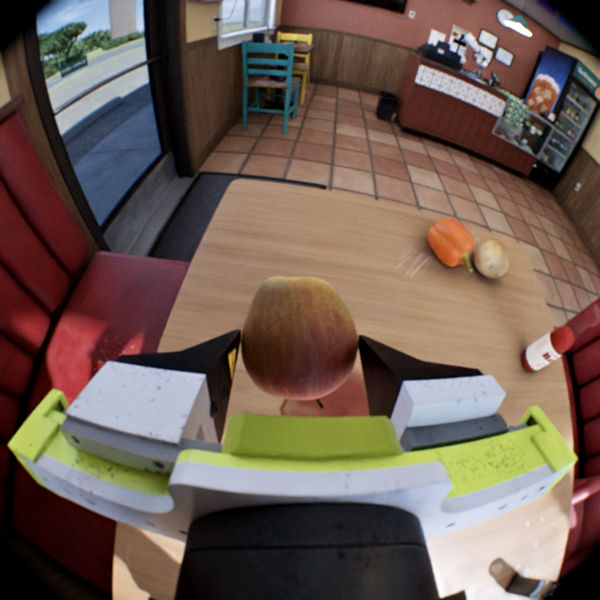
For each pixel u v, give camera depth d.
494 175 2.433
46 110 0.450
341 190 1.795
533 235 1.913
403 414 0.080
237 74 1.942
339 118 2.573
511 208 2.085
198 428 0.072
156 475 0.056
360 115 2.717
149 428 0.059
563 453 0.053
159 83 1.110
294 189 0.538
